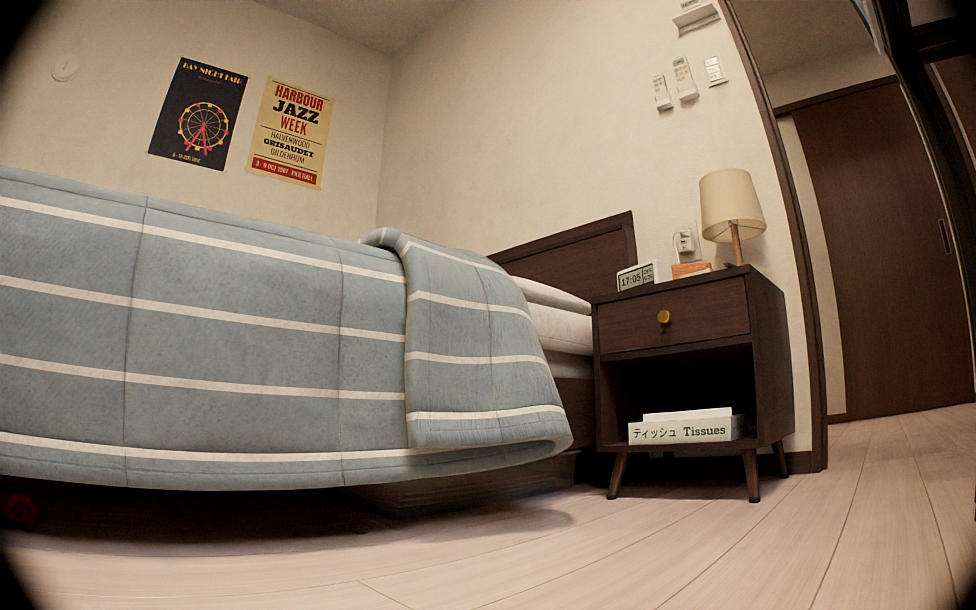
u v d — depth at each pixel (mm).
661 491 1055
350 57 2596
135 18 1617
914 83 439
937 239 1919
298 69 2331
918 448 934
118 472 412
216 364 532
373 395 694
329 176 2411
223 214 611
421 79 2514
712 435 878
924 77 425
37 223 373
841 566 378
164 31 1747
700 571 475
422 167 2342
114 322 443
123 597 301
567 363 1150
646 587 451
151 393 464
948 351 1819
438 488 953
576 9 1756
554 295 1262
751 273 855
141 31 1651
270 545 593
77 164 1447
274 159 2187
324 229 2352
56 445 361
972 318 397
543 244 1689
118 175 1598
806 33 2316
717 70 1289
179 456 473
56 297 389
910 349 2003
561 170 1707
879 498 596
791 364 1041
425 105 2429
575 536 711
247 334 569
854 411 2206
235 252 574
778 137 1179
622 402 1122
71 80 1393
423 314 727
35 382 356
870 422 1985
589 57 1677
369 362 698
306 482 587
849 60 2359
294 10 2279
